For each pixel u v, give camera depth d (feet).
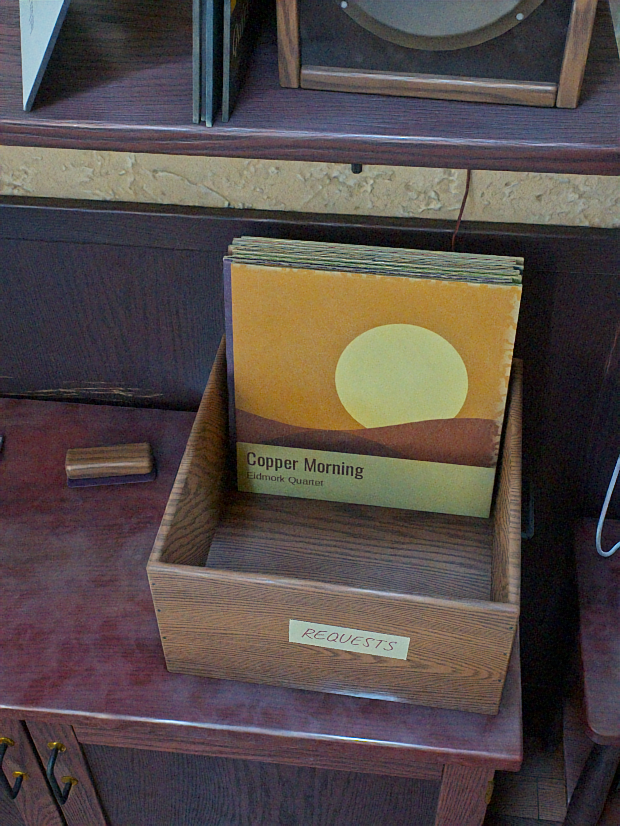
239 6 2.351
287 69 2.498
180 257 4.129
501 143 2.348
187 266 4.157
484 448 3.951
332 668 3.517
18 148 3.889
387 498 4.156
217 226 3.949
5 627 3.857
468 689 3.476
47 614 3.894
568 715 5.497
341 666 3.499
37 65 2.422
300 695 3.635
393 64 2.466
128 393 4.719
